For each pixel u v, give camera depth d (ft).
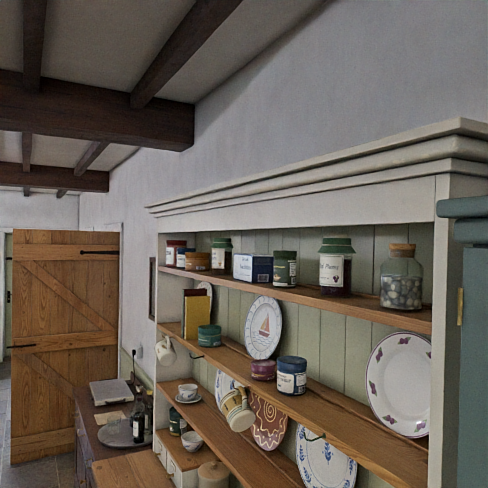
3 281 20.921
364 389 3.390
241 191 3.758
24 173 13.386
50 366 11.841
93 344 12.355
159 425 6.598
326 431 2.879
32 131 6.611
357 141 3.711
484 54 2.690
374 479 3.284
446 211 1.555
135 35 4.879
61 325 11.961
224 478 5.143
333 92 4.007
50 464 11.522
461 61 2.832
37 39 4.456
